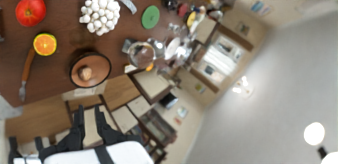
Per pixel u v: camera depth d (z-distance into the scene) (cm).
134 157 6.0
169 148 220.4
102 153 5.4
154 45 41.8
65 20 15.7
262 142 54.3
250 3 158.0
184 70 494.1
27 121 52.1
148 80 89.2
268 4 97.6
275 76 99.4
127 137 9.3
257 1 125.0
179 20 54.3
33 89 15.3
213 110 332.1
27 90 13.5
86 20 15.3
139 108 271.2
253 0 134.5
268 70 132.6
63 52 19.7
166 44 62.5
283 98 58.3
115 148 6.4
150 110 279.3
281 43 102.0
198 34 106.6
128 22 30.8
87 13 15.3
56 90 23.0
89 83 28.5
